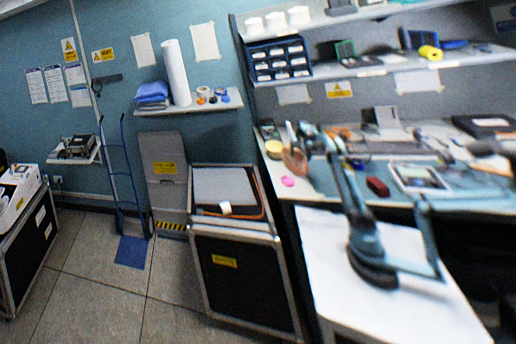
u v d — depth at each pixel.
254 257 1.506
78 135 2.787
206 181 1.974
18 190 2.452
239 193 1.779
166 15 2.306
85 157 2.525
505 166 1.188
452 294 0.904
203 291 1.679
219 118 2.181
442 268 0.973
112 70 2.635
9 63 3.375
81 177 2.988
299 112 1.875
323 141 1.232
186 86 2.076
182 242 2.274
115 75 2.595
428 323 0.862
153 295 1.966
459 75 1.485
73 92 2.910
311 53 1.804
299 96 1.863
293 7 1.826
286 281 1.436
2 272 2.086
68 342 1.867
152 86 2.306
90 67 2.763
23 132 3.387
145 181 2.588
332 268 1.082
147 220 2.392
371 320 0.911
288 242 1.871
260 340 1.554
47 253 2.553
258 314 1.529
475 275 1.298
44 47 3.050
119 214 2.523
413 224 1.671
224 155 2.194
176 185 2.346
